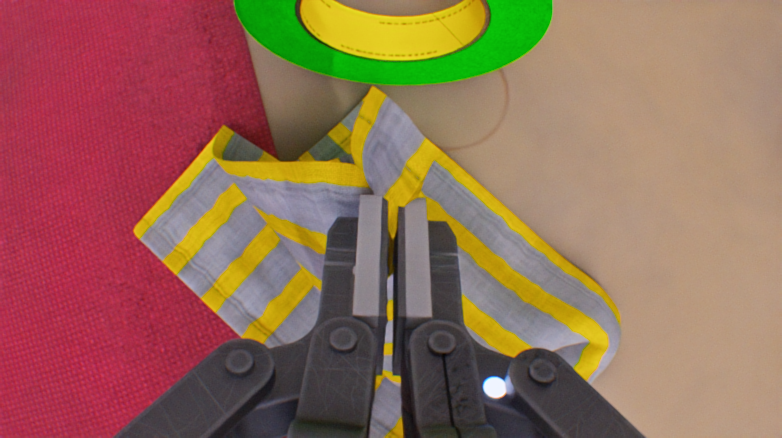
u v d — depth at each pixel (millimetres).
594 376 276
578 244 301
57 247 277
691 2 341
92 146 290
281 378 109
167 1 310
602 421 101
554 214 303
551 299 278
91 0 307
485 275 287
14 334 266
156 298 277
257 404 104
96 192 285
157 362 271
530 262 292
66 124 291
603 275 298
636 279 299
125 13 307
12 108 290
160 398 99
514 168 306
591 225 303
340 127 301
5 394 259
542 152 310
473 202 299
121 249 280
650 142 317
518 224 299
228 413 98
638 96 322
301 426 93
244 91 302
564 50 324
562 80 320
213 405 99
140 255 280
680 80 327
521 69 319
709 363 293
